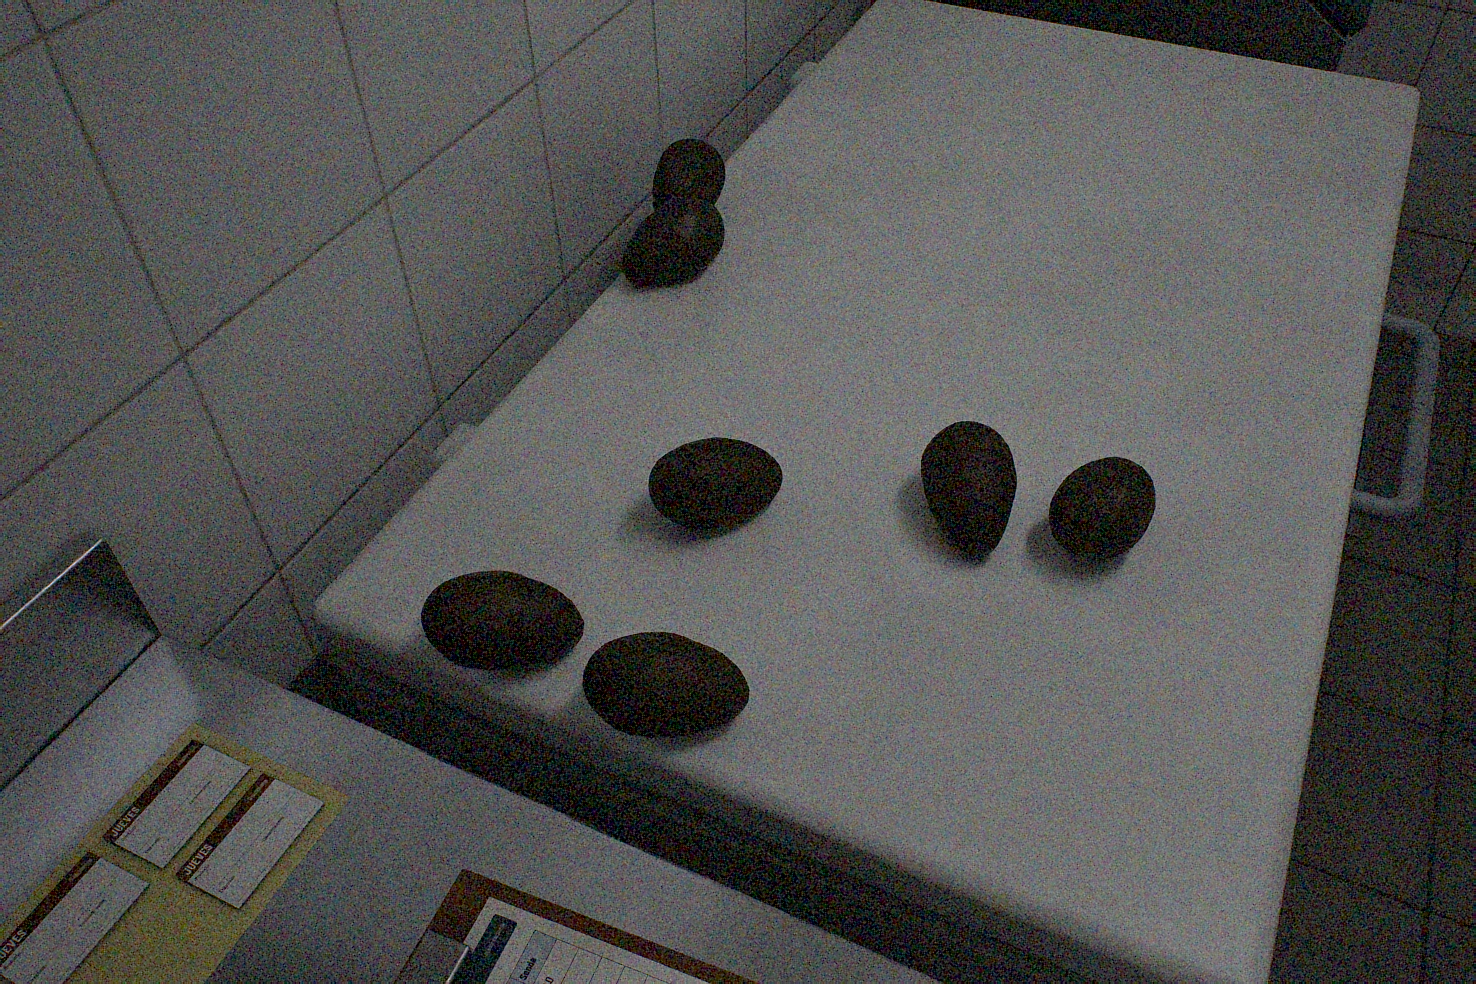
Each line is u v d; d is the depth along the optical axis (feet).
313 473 2.929
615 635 2.561
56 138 2.043
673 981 1.970
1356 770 5.521
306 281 2.703
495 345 3.504
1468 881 5.131
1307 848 5.251
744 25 4.385
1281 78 4.283
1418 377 3.208
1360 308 3.325
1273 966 4.888
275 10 2.389
